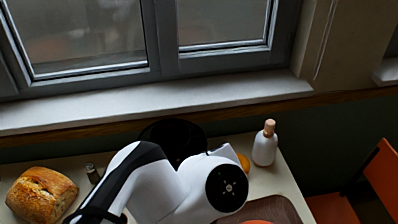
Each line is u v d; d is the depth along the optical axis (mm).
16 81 885
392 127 1294
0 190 866
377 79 1004
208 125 1052
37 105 911
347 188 1105
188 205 391
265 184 880
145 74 962
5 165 946
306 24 886
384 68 1045
